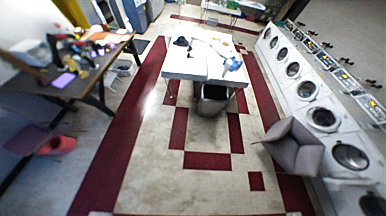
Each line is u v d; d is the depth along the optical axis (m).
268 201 1.624
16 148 1.119
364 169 1.302
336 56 2.361
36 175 1.345
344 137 1.537
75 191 1.337
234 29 5.256
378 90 1.723
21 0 1.168
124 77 2.546
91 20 1.617
